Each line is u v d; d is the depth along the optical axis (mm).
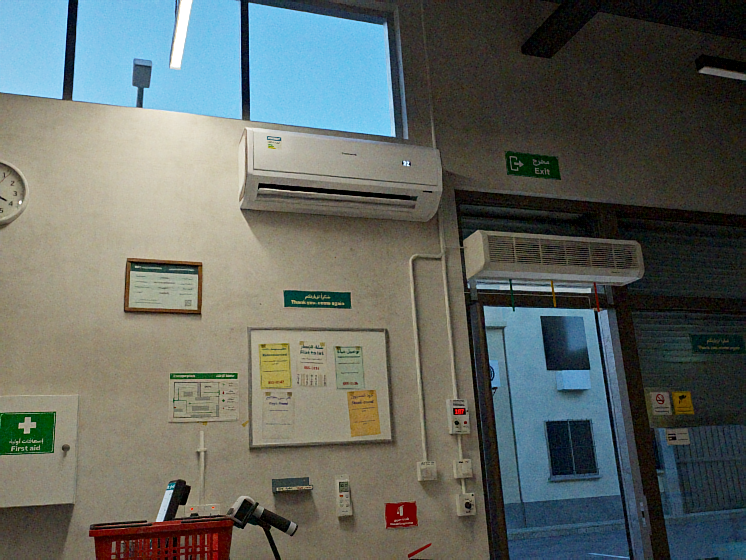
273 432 3223
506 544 3501
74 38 3503
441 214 3827
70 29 3508
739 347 4419
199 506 3004
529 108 4262
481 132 4094
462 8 4300
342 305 3514
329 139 3488
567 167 4237
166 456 3057
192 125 3510
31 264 3085
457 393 3596
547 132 4259
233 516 2007
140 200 3322
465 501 3418
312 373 3358
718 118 4792
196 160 3468
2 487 2685
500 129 4146
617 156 4394
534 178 4132
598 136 4386
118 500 2949
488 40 4300
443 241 3787
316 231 3579
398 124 4002
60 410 2822
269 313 3382
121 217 3271
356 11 4117
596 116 4426
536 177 4135
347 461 3314
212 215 3419
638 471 3896
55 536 2839
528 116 4243
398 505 3335
